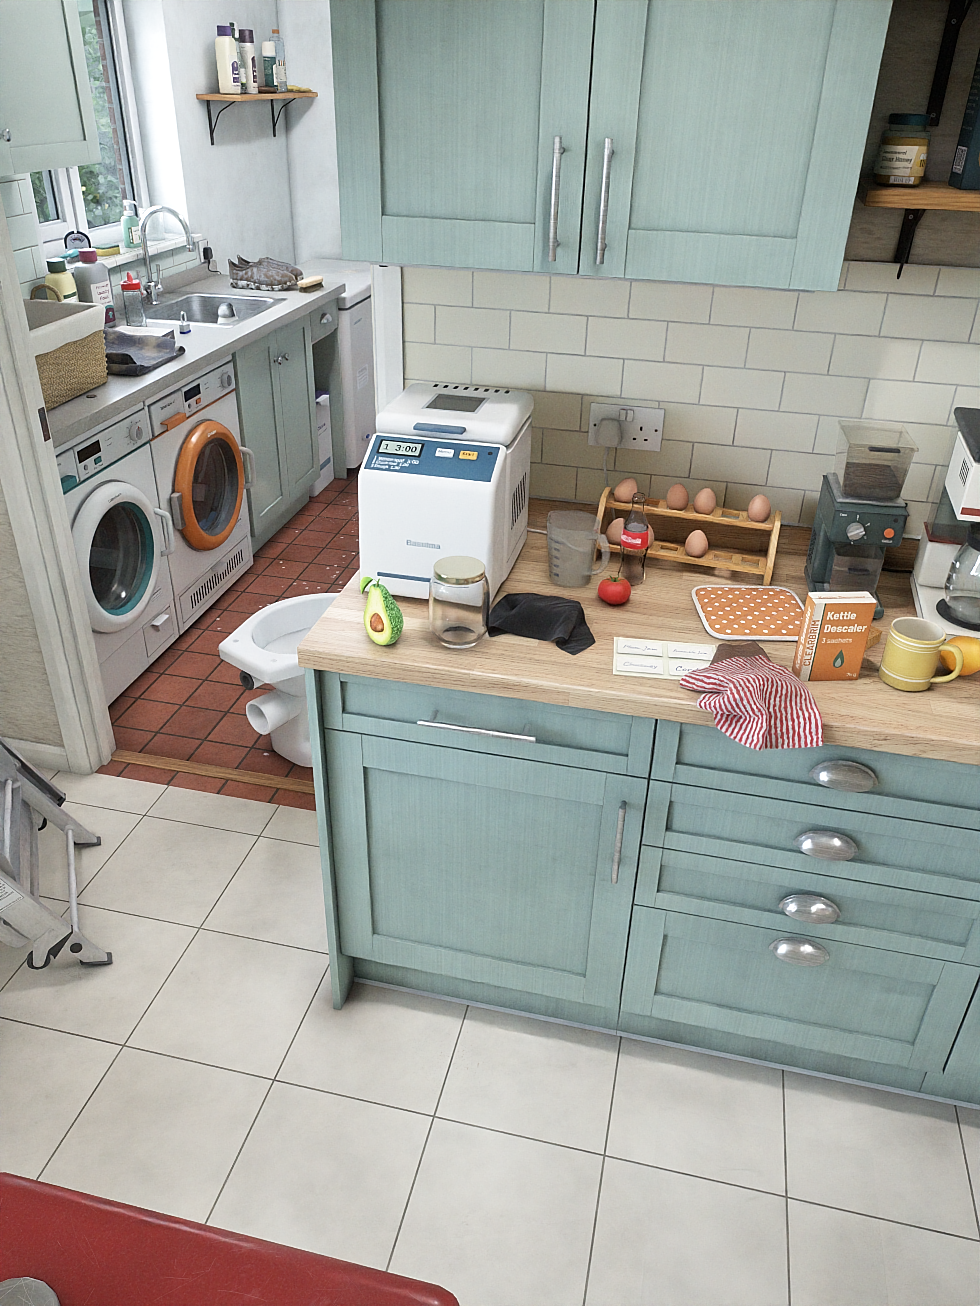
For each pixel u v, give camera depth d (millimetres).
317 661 1647
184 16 3968
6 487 2361
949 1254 1705
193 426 3351
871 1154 1860
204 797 2716
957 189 1527
